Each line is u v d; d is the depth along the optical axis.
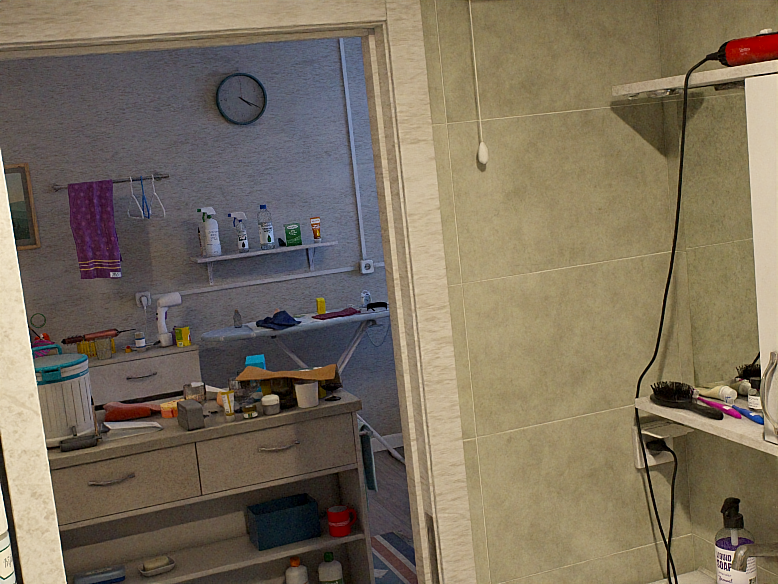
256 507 3.965
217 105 5.862
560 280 2.113
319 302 5.907
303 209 6.113
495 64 2.020
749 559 2.021
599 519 2.197
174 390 5.567
